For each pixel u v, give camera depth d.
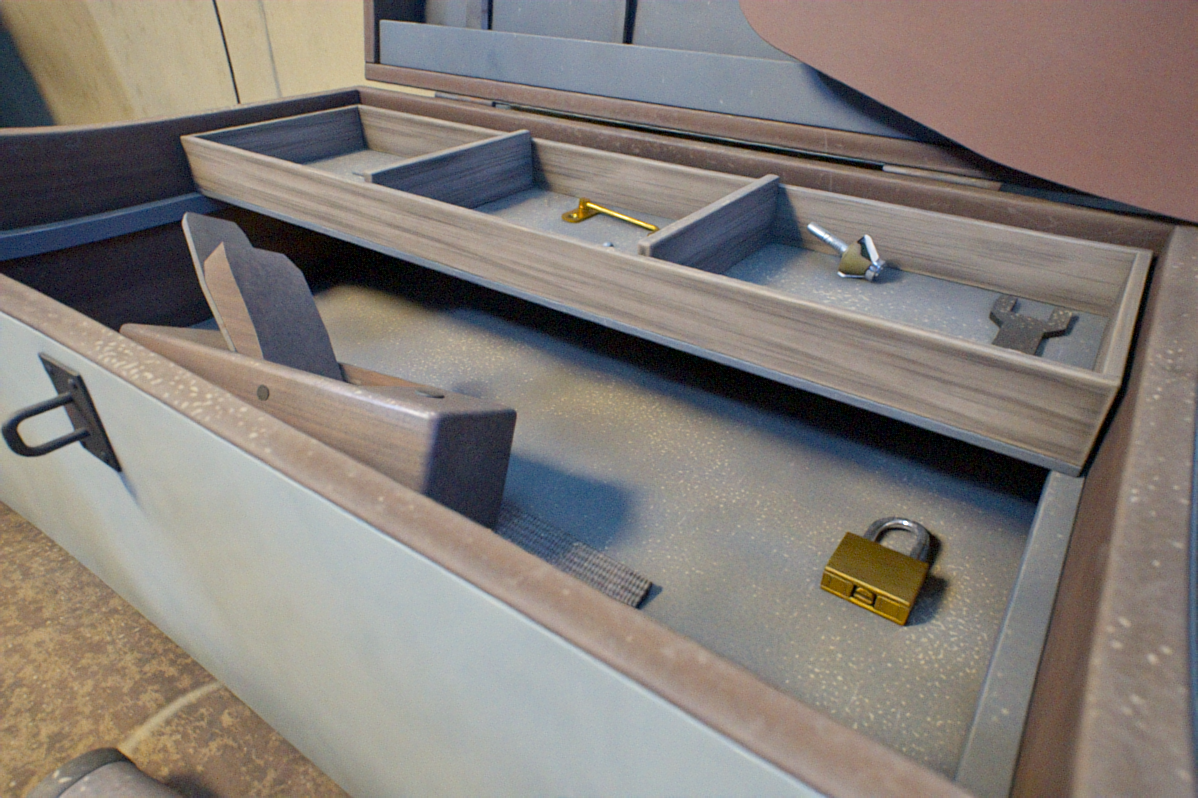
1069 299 0.384
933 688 0.310
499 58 0.574
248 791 0.279
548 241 0.370
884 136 0.436
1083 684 0.138
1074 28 0.348
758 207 0.432
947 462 0.445
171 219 0.536
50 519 0.370
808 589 0.356
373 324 0.591
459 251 0.412
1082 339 0.356
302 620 0.222
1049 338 0.357
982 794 0.171
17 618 0.350
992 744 0.181
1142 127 0.346
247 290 0.373
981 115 0.372
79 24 1.146
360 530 0.172
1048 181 0.391
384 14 0.635
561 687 0.150
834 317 0.299
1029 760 0.164
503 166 0.526
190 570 0.269
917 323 0.369
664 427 0.472
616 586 0.348
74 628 0.344
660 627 0.143
